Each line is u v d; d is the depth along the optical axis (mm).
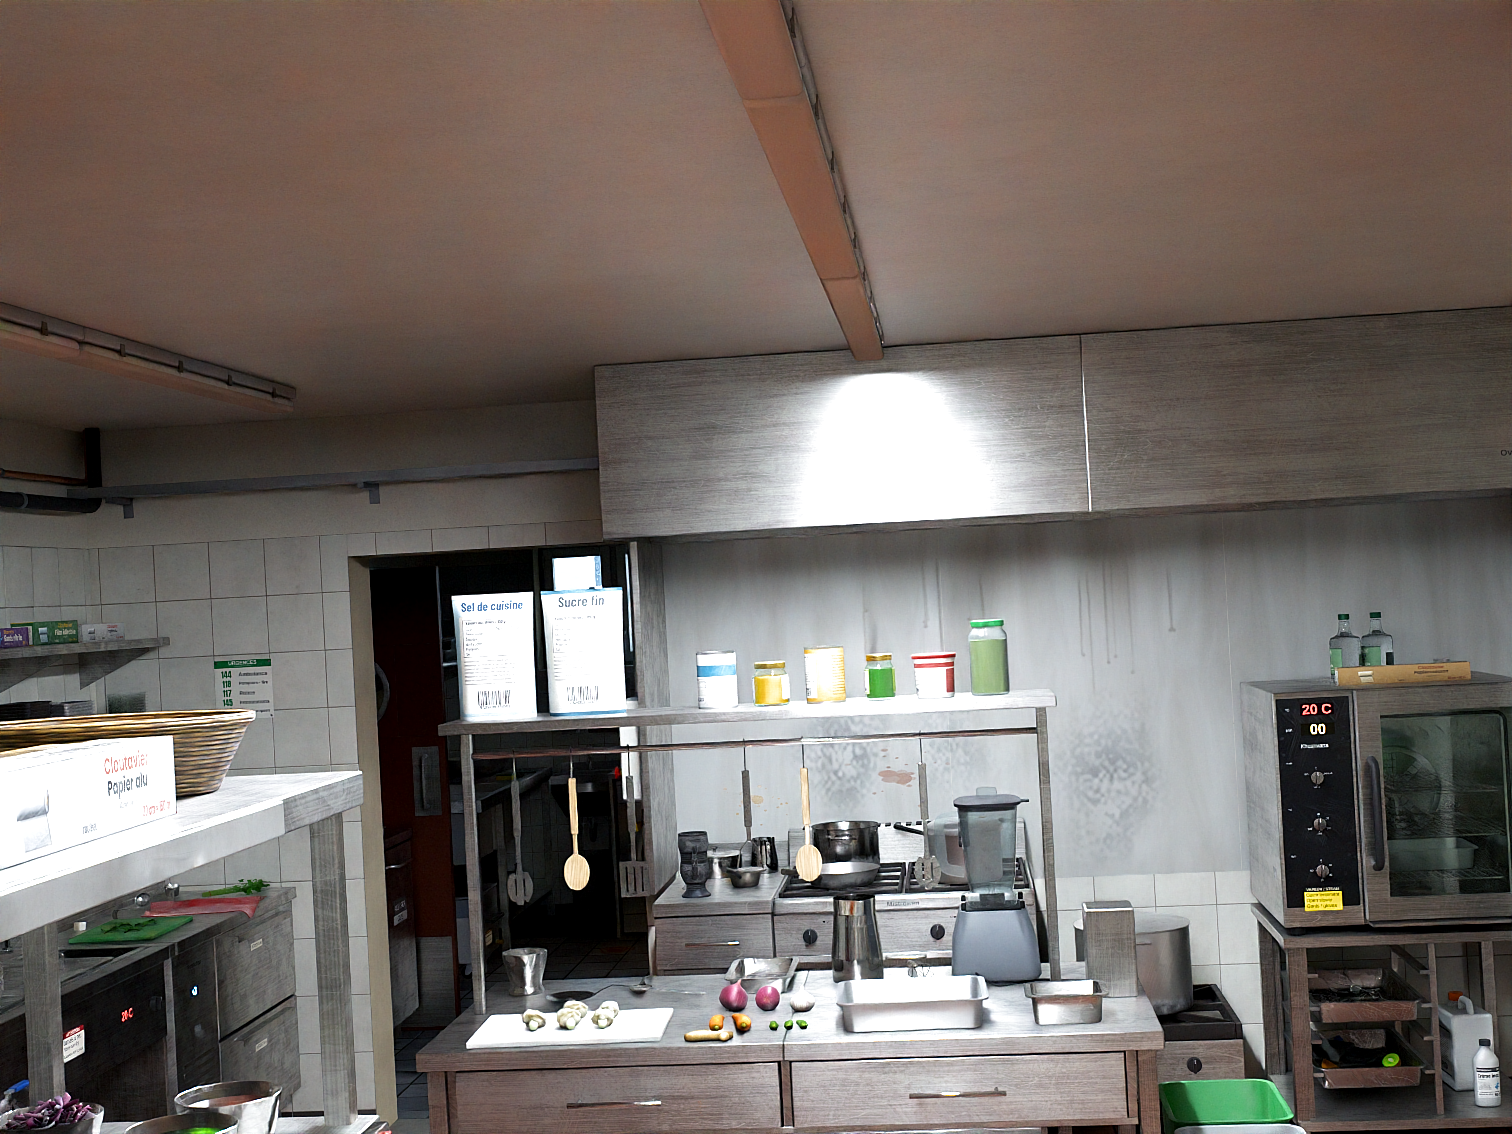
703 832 6376
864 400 5916
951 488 5890
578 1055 4271
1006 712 6880
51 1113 1737
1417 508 6750
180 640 7170
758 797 6962
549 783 11702
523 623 4668
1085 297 5106
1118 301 5214
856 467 5917
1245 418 5808
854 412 5919
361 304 4581
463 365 5835
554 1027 4427
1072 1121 4198
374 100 2763
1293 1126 4466
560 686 4635
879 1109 4216
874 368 5914
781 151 2882
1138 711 6836
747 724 6967
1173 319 5650
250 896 6706
